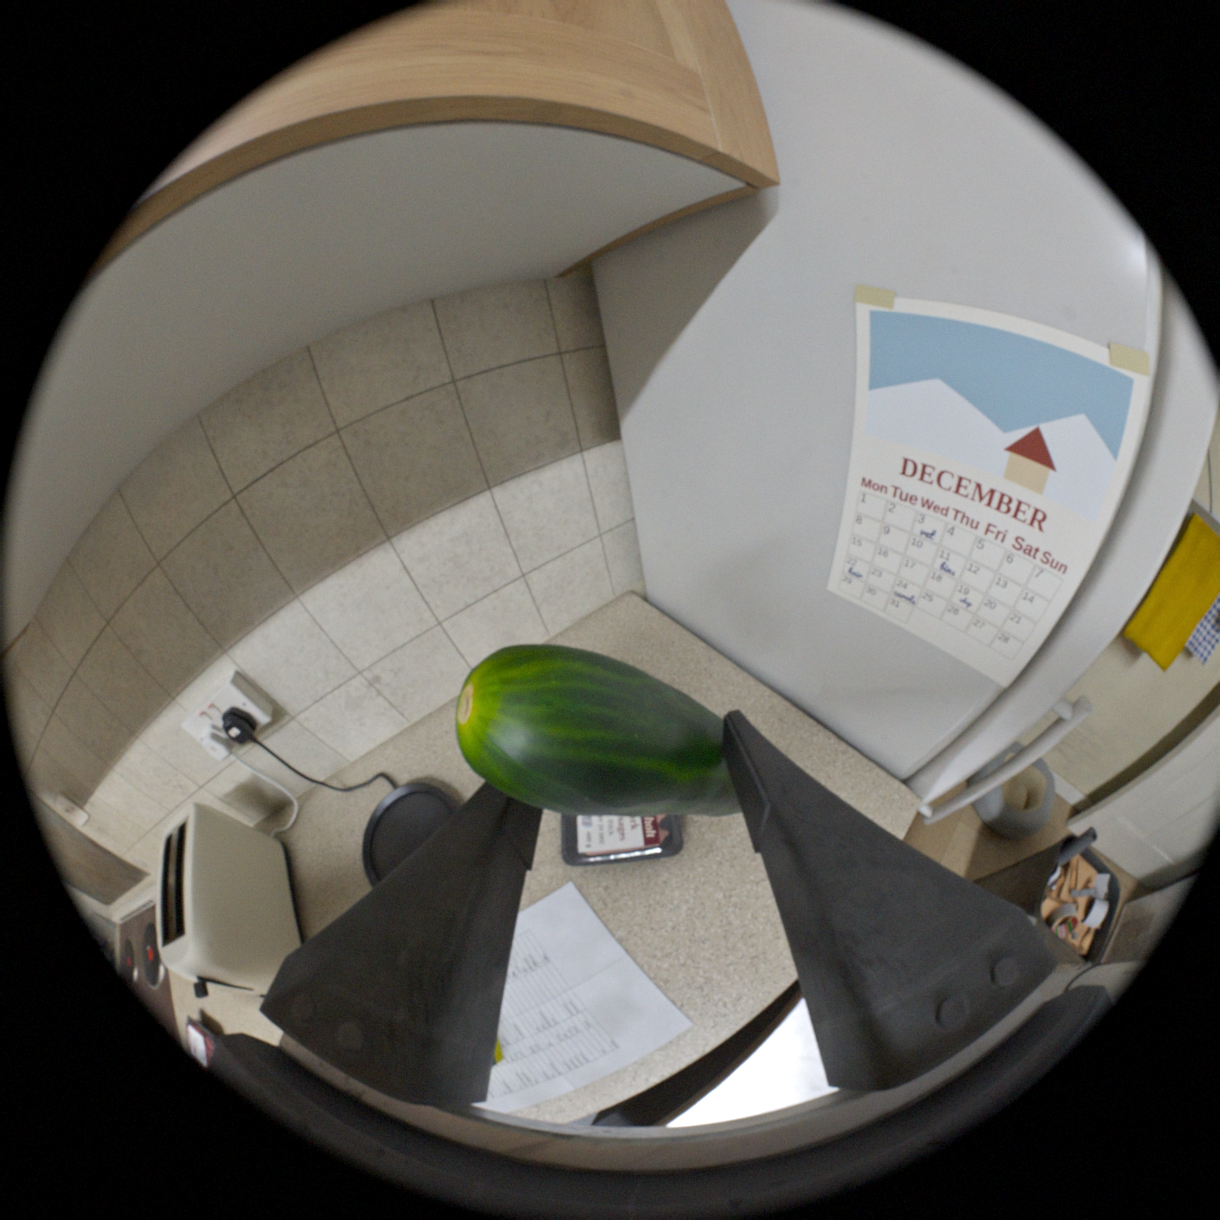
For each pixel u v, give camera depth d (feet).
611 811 0.181
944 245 0.236
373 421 0.924
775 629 1.338
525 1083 0.315
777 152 0.296
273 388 0.608
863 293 0.450
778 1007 1.275
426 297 0.774
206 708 0.686
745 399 0.901
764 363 0.777
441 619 1.482
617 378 1.292
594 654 0.215
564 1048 0.448
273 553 0.849
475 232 0.458
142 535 0.379
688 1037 0.466
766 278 0.598
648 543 1.822
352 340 0.720
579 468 1.590
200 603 0.655
